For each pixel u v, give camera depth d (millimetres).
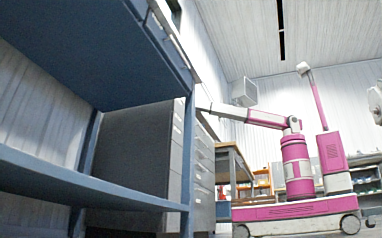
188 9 4100
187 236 828
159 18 857
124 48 842
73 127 1225
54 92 1127
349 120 5376
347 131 5268
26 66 947
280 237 1687
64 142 1149
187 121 1083
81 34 765
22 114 917
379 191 4131
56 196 639
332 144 1370
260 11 4762
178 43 983
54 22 703
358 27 4892
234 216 1479
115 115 1443
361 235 984
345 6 4396
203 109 1821
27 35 743
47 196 678
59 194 572
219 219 1833
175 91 1113
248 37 5490
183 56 979
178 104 1382
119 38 794
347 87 5798
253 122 1814
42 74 1058
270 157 5693
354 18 4665
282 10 4436
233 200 1543
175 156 1221
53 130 1089
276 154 5661
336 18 4725
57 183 390
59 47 816
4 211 753
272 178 5425
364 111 5320
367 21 4681
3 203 761
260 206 1421
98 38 789
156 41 832
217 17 4938
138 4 713
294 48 5756
